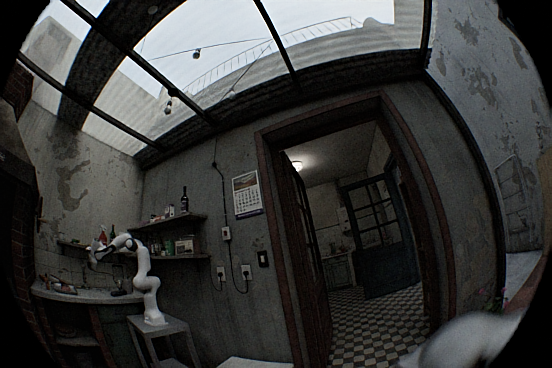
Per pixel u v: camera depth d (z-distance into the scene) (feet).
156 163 6.911
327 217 15.225
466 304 1.498
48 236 1.983
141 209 6.449
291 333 2.960
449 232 2.361
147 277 3.318
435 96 3.251
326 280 11.932
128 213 5.745
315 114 4.469
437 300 2.264
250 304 3.579
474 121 4.213
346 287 11.181
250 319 3.437
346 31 5.201
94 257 3.045
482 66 2.226
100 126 4.975
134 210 6.084
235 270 4.008
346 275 11.498
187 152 6.123
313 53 5.334
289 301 3.263
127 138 6.440
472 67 2.869
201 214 4.629
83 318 1.888
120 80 6.812
